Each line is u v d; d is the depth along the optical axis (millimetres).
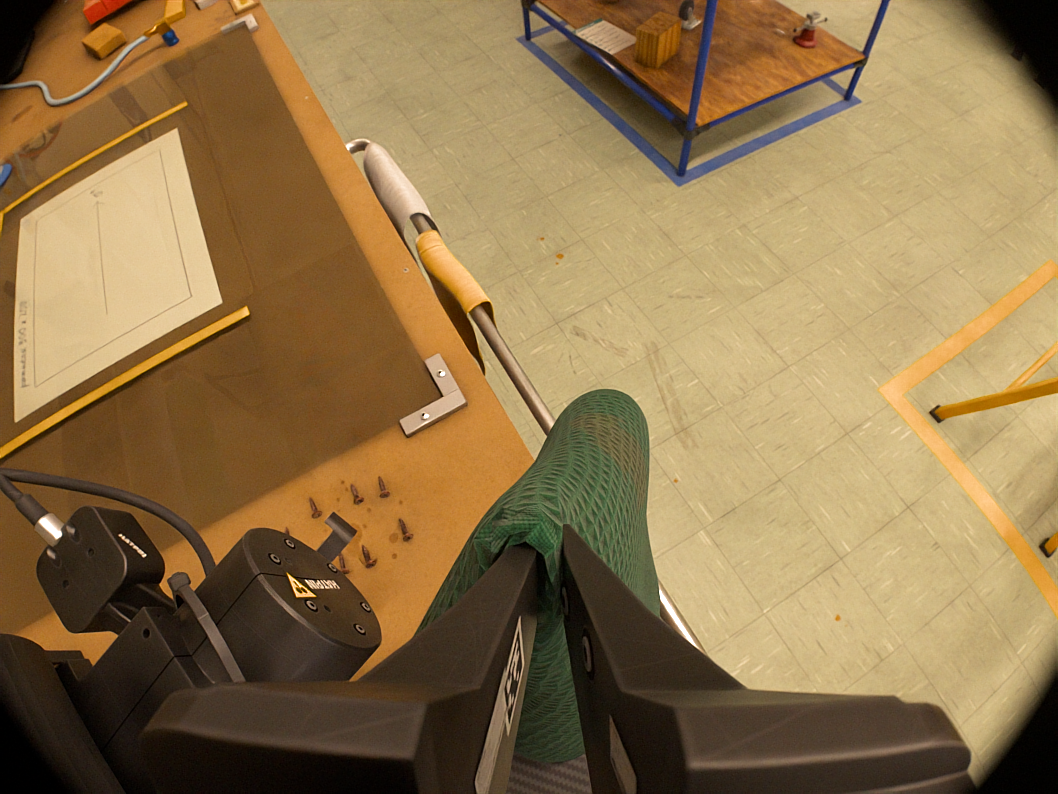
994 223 1534
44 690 118
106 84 769
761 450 1300
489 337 533
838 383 1355
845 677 1055
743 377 1392
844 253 1534
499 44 2191
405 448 425
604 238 1648
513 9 2318
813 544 1187
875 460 1255
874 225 1571
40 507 220
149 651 145
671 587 1183
